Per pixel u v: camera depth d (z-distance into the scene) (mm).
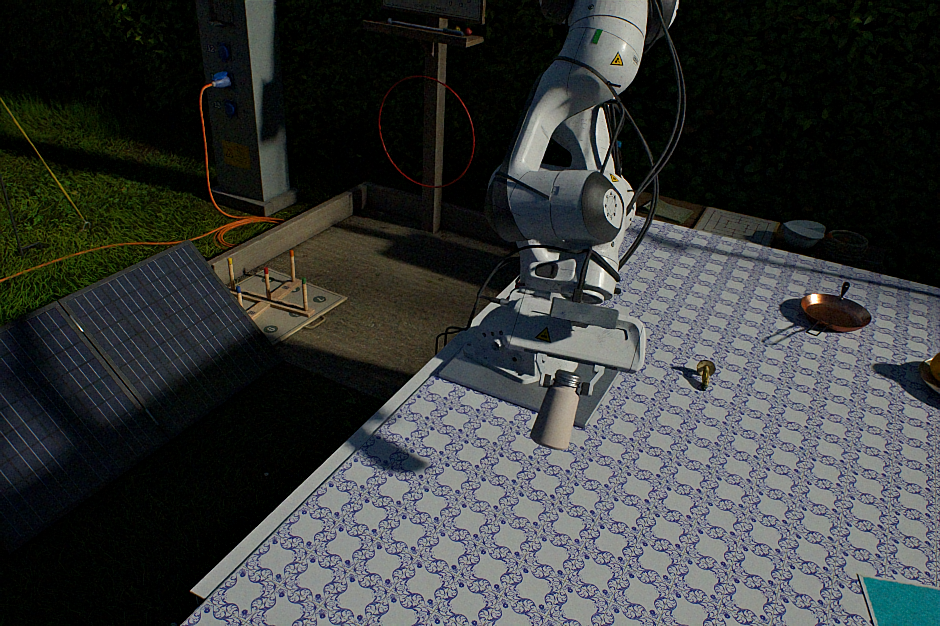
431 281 3317
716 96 3230
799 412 1409
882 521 1182
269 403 2547
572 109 1118
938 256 3076
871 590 1064
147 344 2438
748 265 1921
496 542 1103
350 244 3585
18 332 2200
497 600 1018
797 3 2862
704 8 3107
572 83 1077
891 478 1268
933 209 3102
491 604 1012
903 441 1353
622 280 1816
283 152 3833
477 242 3677
